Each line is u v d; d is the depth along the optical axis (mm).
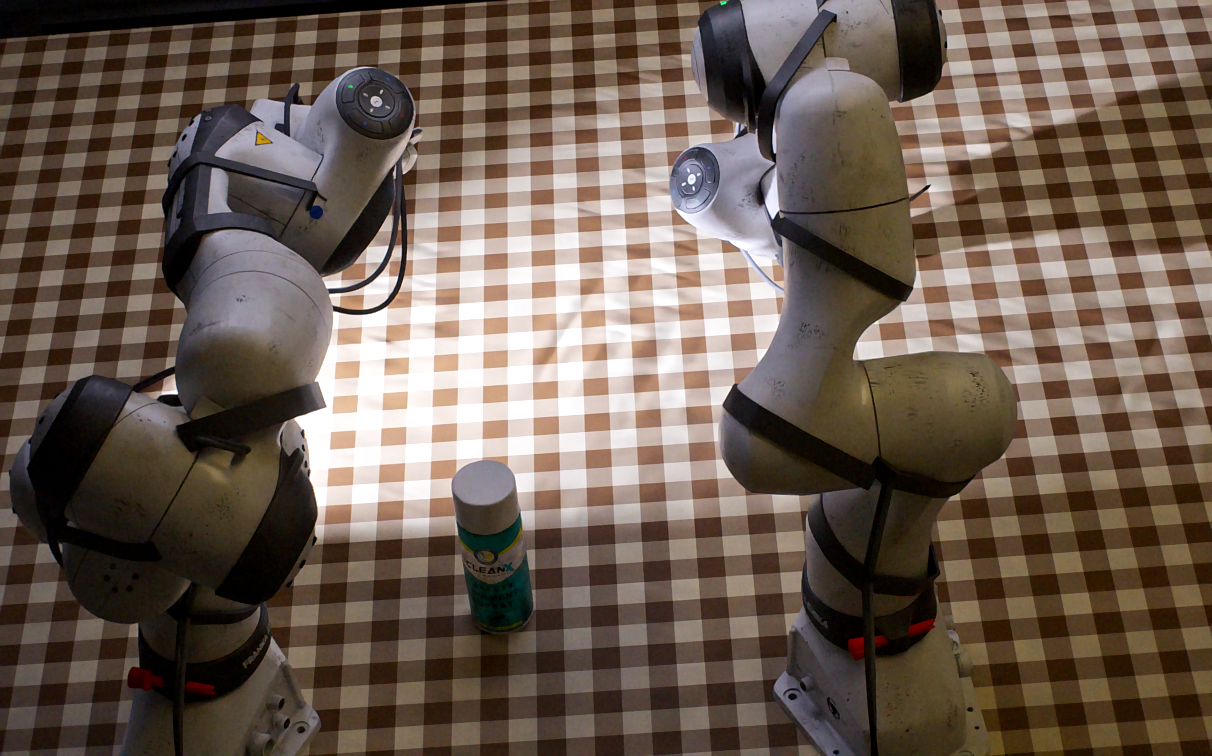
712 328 2759
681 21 3169
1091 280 2775
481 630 2468
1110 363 2679
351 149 2130
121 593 1891
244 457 1842
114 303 2852
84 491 1809
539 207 2925
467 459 2638
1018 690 2371
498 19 3198
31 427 2715
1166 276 2772
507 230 2899
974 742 2319
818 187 2082
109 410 1810
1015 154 2940
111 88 3146
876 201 2084
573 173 2966
